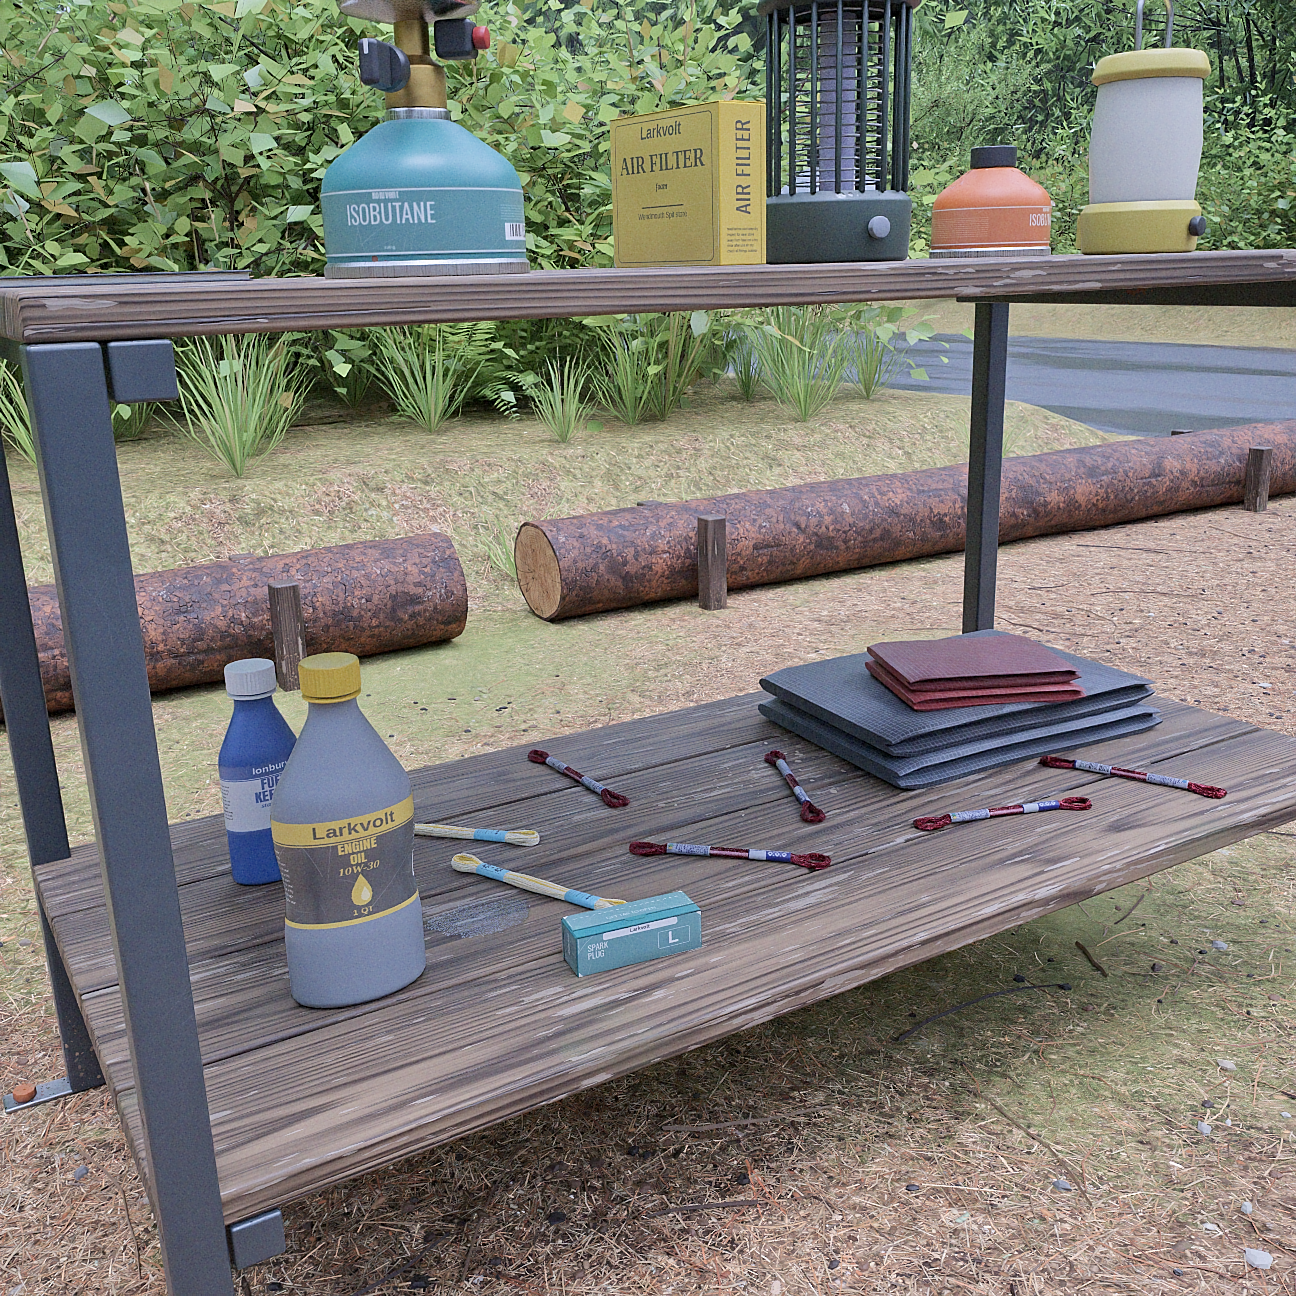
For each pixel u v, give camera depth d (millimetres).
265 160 2937
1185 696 1899
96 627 541
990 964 1201
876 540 2662
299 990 784
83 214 2891
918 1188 914
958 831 1006
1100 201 959
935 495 2728
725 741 1208
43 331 508
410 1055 739
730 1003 782
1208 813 1025
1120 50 15751
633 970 822
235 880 950
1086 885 930
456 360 3173
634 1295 827
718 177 753
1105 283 804
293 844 755
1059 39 13356
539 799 1089
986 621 1468
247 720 923
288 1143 668
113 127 3155
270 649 2062
